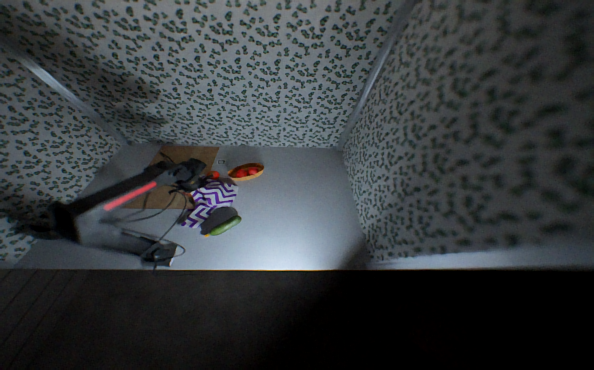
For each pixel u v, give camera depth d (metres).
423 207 0.459
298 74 0.726
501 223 0.295
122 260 0.692
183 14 0.557
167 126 0.989
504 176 0.293
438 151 0.420
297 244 0.757
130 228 0.773
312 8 0.543
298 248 0.746
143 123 0.969
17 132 0.662
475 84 0.343
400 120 0.563
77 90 0.793
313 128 1.000
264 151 1.115
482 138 0.328
